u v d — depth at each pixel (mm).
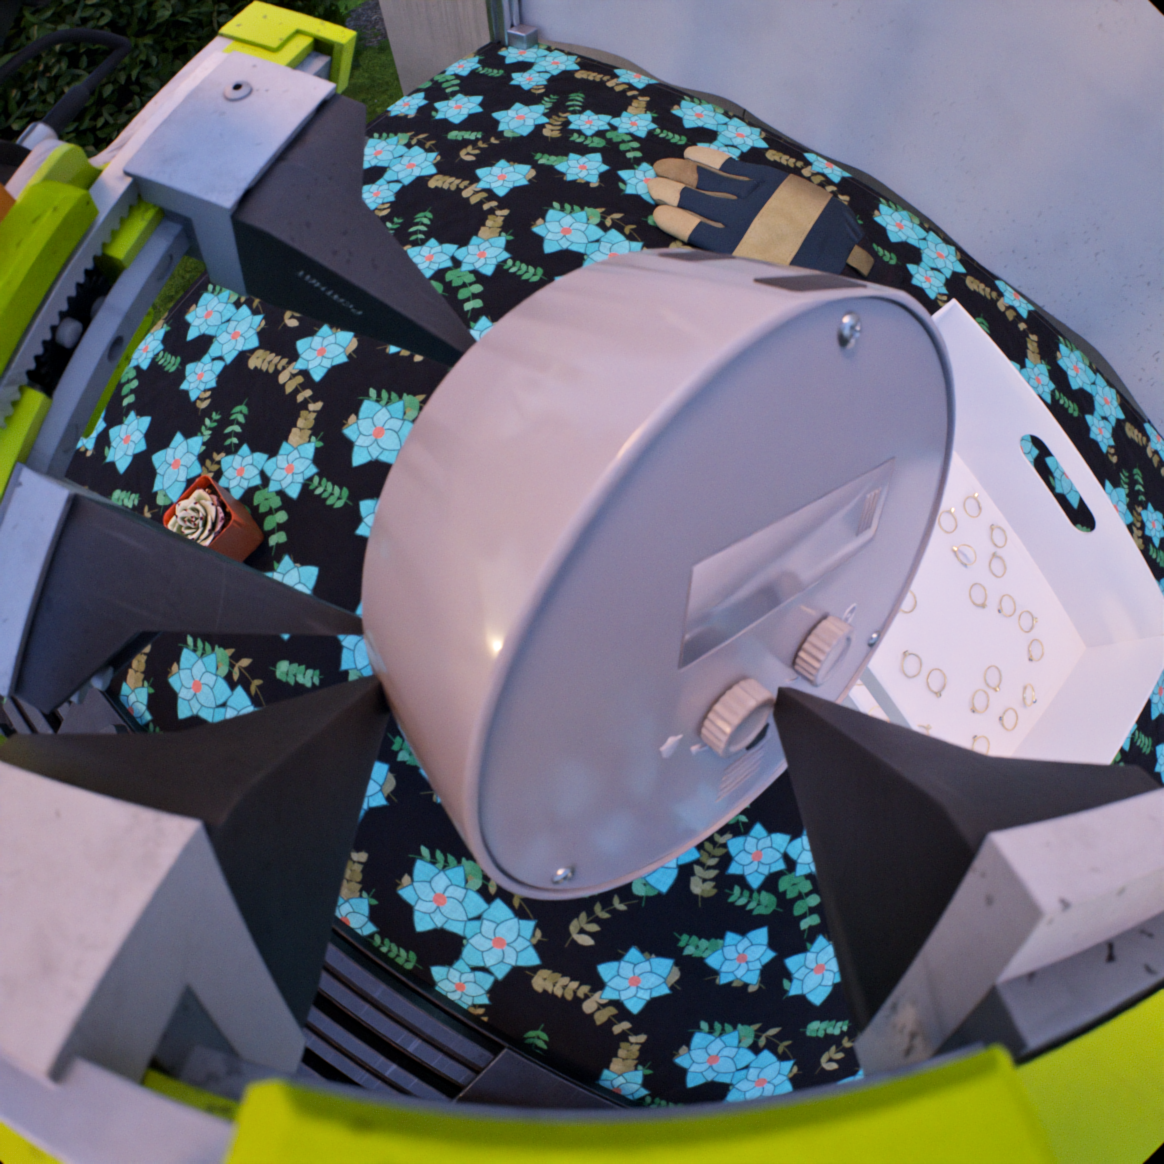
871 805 67
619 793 101
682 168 489
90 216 69
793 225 463
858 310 73
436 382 463
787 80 459
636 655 81
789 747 98
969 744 402
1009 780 56
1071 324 479
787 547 92
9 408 73
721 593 86
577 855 105
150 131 74
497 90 541
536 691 71
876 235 498
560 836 96
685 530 73
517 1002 373
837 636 113
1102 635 388
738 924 384
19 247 57
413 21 958
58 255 66
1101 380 473
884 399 89
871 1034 54
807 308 64
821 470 87
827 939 379
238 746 62
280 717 74
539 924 386
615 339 69
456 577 71
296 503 445
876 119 444
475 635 66
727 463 71
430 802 403
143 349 479
